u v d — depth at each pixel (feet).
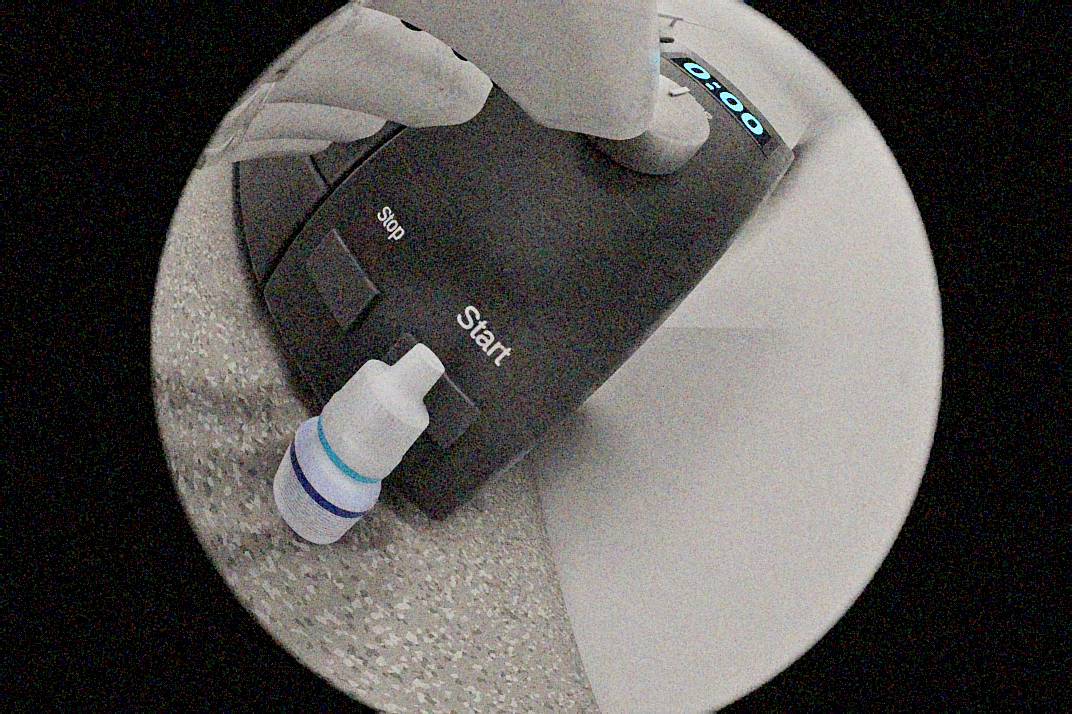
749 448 0.397
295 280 0.221
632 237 0.266
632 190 0.263
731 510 0.329
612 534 0.483
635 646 0.211
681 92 0.186
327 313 0.231
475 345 0.254
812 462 0.253
